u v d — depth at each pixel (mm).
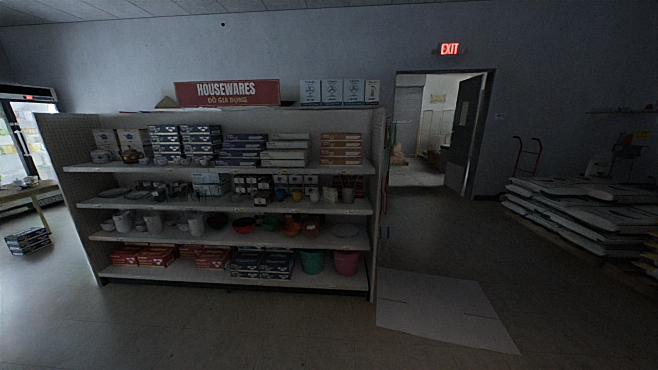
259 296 1789
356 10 3139
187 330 1502
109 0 2875
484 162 3628
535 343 1387
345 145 1622
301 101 3169
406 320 1554
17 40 3635
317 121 1738
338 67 3378
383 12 3120
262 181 1652
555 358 1298
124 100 3796
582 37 3019
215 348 1381
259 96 1737
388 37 3207
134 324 1548
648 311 1600
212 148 1673
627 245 2003
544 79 3206
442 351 1349
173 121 1831
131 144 1778
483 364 1273
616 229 1898
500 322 1522
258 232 1825
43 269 2136
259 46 3378
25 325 1543
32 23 3495
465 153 3886
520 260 2201
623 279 1851
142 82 3680
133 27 3437
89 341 1429
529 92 3272
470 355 1323
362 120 1709
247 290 1845
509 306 1665
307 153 1594
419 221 3067
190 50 3472
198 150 1685
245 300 1750
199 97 1776
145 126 1863
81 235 1758
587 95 3222
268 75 3492
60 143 1617
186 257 2039
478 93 3534
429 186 4644
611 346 1359
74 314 1631
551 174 3599
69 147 1672
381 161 1378
